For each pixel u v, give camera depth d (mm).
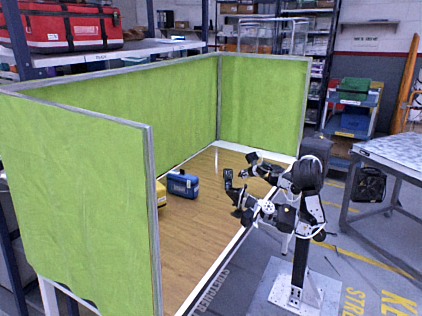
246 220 1237
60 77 1307
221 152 2422
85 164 898
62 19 1413
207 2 2330
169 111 2026
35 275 2162
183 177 1762
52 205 1092
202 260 1347
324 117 3614
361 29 5169
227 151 2442
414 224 3093
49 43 1382
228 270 2472
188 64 2108
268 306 1570
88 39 1539
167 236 1489
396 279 2451
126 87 1652
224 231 1529
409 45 4938
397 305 2239
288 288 1661
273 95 2319
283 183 1595
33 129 1002
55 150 968
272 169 1618
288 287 1667
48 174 1033
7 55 1342
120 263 975
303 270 1526
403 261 2454
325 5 4939
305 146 1303
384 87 5254
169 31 6991
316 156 1262
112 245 964
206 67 2321
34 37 1353
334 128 3754
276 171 1615
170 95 2010
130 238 898
